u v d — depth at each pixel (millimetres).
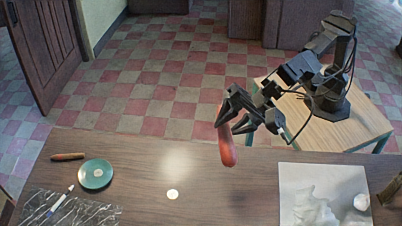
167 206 745
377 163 811
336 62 958
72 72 2802
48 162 840
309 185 775
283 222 700
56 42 2417
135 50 3101
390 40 3424
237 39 3220
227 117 678
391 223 653
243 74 2760
